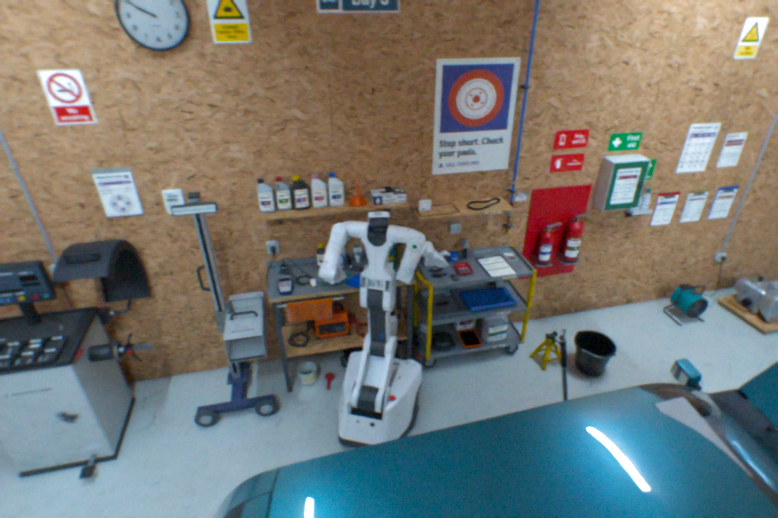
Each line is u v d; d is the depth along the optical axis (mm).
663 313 4675
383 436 3161
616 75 3489
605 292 4628
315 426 3457
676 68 3582
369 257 2913
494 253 3941
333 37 2894
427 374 3925
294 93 3002
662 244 4491
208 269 3142
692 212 4371
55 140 2800
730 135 4033
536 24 3157
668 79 3613
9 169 2817
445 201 3672
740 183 4344
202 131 2979
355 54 2975
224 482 3063
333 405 3628
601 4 3196
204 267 3149
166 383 3790
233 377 3648
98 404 3042
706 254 4716
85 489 3005
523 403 3672
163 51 2709
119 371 3430
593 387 3822
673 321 4568
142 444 3297
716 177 4235
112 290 3315
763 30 3598
